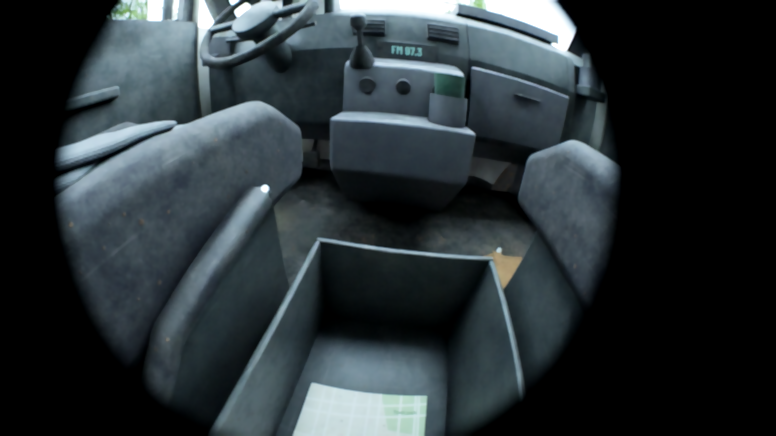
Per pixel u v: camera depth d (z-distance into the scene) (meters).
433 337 0.369
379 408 0.234
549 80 0.459
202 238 0.167
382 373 0.309
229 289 0.259
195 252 0.158
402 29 0.573
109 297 0.073
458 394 0.209
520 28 0.486
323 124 0.792
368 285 0.372
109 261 0.078
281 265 0.420
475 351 0.229
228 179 0.199
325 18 0.622
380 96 0.584
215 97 0.863
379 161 0.524
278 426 0.202
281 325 0.223
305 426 0.204
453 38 0.523
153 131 0.211
